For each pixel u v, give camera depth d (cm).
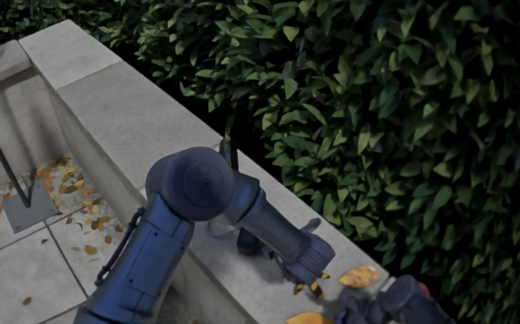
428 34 65.5
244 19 99.4
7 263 142.0
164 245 41.2
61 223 156.0
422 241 70.3
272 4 99.2
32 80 163.2
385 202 82.6
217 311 91.4
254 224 46.0
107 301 37.9
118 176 118.2
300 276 47.3
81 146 153.9
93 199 164.3
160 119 110.4
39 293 129.7
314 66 88.3
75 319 39.1
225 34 111.6
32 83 163.9
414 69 60.7
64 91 129.8
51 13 211.0
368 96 90.6
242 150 162.3
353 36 79.0
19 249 147.2
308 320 57.0
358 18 75.2
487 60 40.6
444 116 56.0
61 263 140.0
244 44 99.3
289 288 64.5
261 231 46.5
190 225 42.7
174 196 41.5
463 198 53.6
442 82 51.4
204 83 142.7
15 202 167.4
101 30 203.3
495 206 47.1
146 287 39.3
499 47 39.8
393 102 67.7
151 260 40.4
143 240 41.3
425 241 68.5
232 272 70.0
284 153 102.2
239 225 46.5
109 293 38.6
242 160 93.1
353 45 80.3
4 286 133.1
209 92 142.5
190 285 102.9
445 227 67.4
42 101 170.5
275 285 65.7
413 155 72.4
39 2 193.7
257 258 71.4
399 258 96.8
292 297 62.8
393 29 61.5
